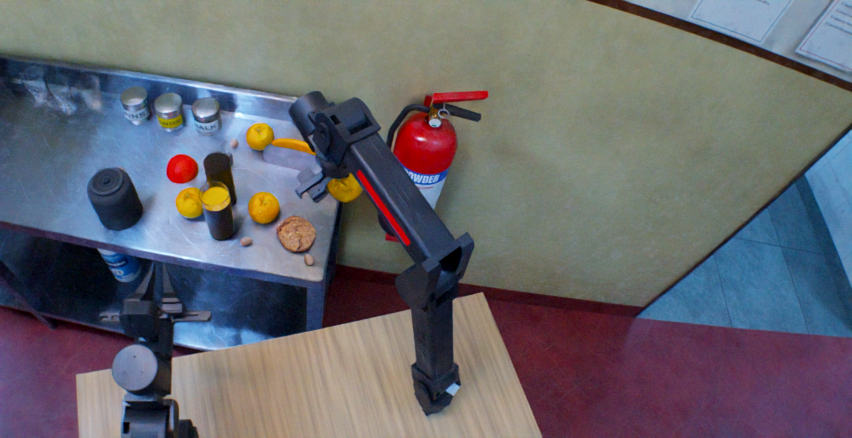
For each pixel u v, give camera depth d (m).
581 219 1.614
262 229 1.112
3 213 0.984
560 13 1.028
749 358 2.175
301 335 1.011
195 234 1.069
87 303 1.551
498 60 1.140
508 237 1.720
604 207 1.556
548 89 1.198
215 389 0.911
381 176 0.689
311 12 1.061
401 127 1.197
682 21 1.010
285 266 1.074
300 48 1.141
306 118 0.766
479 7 1.032
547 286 1.988
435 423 0.963
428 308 0.739
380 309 1.975
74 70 1.168
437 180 1.243
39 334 1.608
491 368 1.053
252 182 1.176
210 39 1.125
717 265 2.466
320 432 0.909
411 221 0.679
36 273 1.560
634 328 2.152
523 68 1.153
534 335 2.042
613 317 2.164
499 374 1.048
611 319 2.156
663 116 1.235
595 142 1.330
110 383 0.866
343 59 1.162
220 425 0.875
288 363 0.972
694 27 1.018
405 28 1.086
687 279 2.371
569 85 1.183
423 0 1.027
